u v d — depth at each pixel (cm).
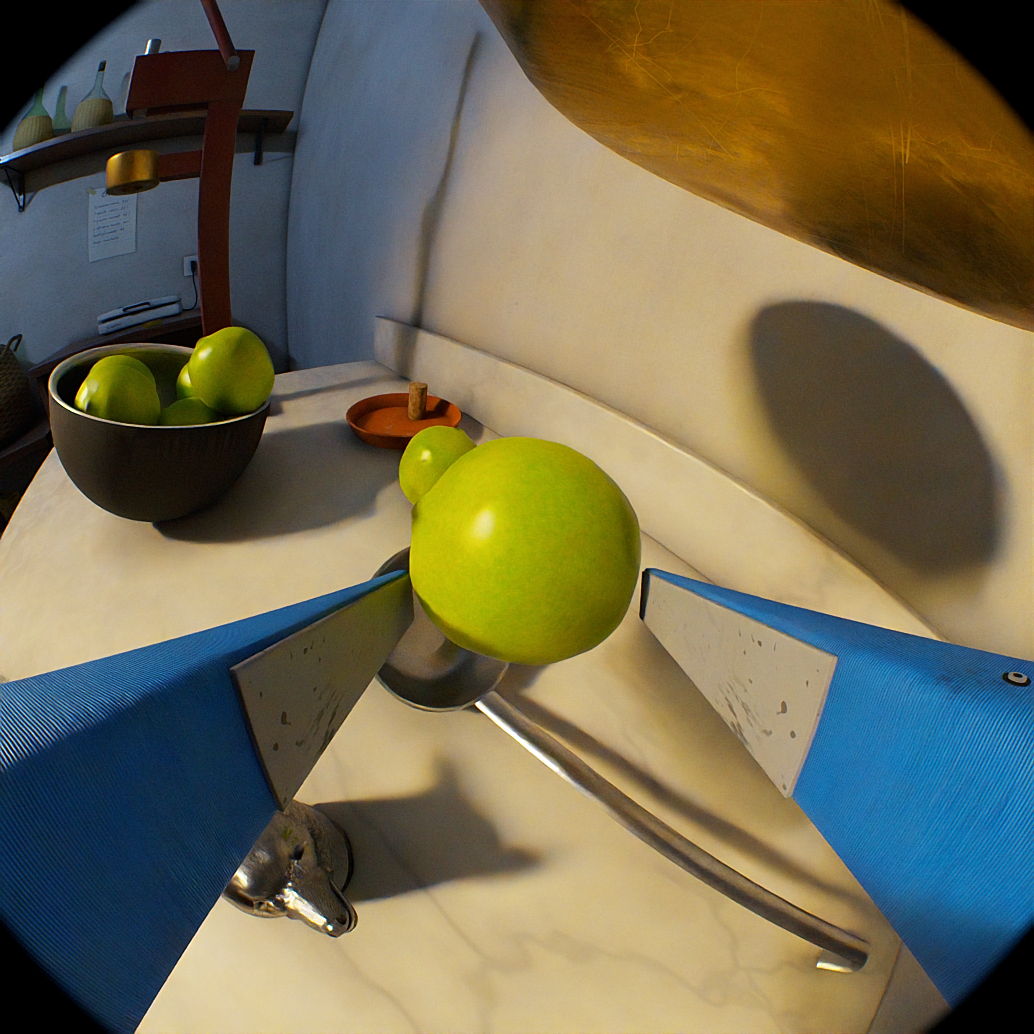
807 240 9.8
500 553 7.7
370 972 6.6
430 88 30.1
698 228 20.6
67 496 20.4
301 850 7.1
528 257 33.5
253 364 19.6
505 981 7.3
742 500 25.0
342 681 5.9
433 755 15.3
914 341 12.7
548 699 18.9
